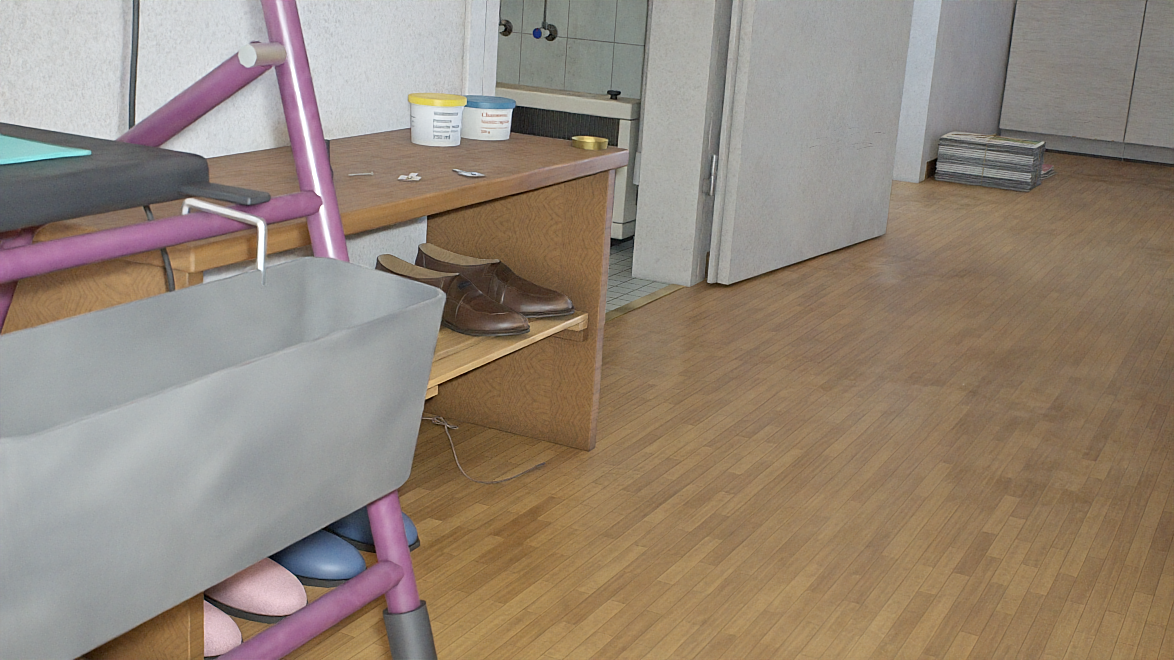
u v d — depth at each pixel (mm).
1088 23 5768
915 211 4385
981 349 2873
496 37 2296
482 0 2239
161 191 959
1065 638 1659
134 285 1333
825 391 2529
